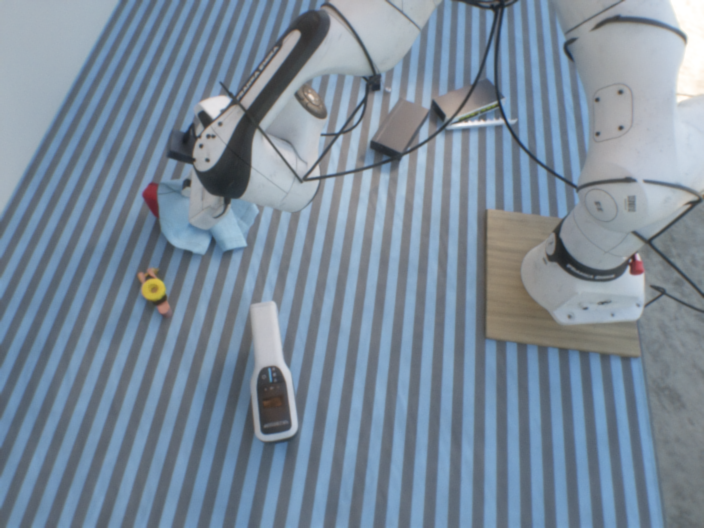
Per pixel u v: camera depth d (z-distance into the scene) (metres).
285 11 1.219
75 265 0.881
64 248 0.896
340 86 1.108
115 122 1.037
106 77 1.096
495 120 1.063
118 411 0.769
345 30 0.561
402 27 0.575
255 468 0.739
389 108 1.082
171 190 0.862
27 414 0.762
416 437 0.768
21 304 0.844
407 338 0.842
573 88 1.133
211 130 0.598
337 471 0.742
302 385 0.799
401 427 0.775
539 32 1.219
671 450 1.495
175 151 0.735
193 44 1.154
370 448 0.759
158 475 0.730
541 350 0.841
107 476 0.726
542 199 0.986
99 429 0.756
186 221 0.884
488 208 0.971
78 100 1.062
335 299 0.870
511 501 0.731
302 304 0.863
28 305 0.844
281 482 0.732
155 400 0.779
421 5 0.569
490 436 0.773
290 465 0.743
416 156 1.024
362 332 0.844
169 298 0.859
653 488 0.746
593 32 0.536
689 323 1.691
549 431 0.780
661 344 1.652
